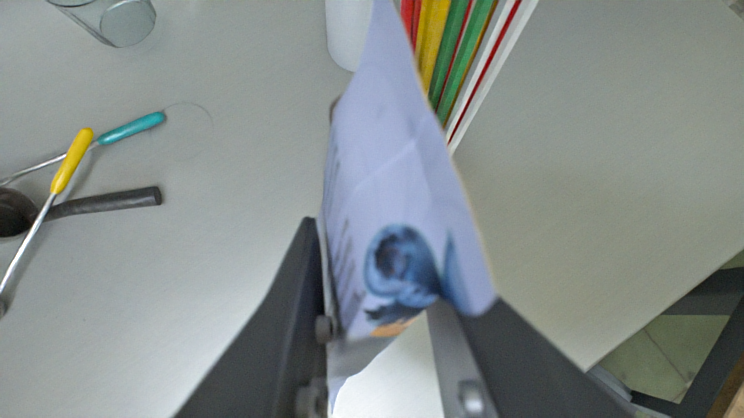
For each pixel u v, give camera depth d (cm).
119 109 34.2
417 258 5.4
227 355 6.1
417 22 17.8
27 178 32.8
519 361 5.6
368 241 6.2
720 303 37.9
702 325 111.6
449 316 7.0
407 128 5.9
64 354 29.4
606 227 31.2
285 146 33.2
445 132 24.2
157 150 33.2
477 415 5.7
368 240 6.3
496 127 33.3
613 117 33.4
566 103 33.8
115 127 33.8
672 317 112.2
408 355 29.1
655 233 31.0
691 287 30.0
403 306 6.7
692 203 31.6
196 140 33.4
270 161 32.9
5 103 34.4
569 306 29.8
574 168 32.4
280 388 5.6
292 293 7.1
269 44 35.5
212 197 32.2
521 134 33.1
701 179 32.0
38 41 35.9
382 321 7.3
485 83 19.0
